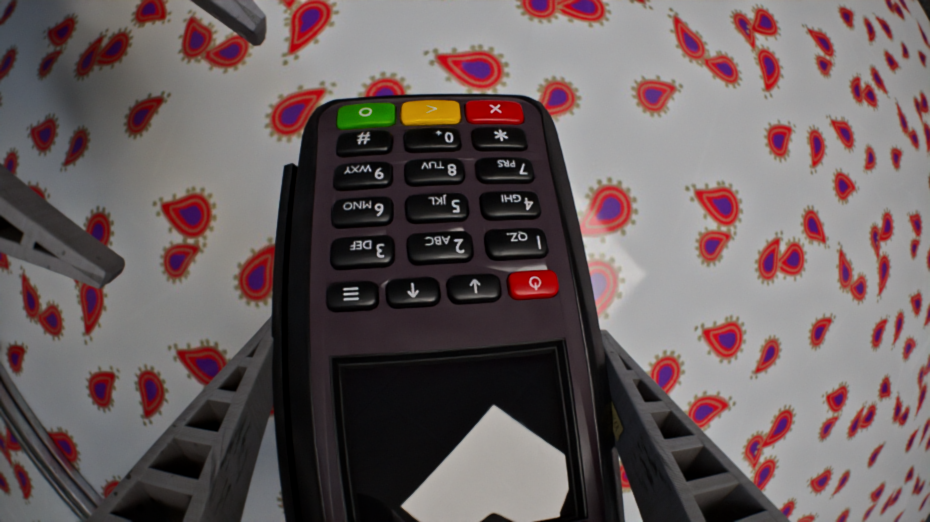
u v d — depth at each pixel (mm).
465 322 96
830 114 246
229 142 192
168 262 190
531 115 121
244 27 59
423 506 84
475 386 95
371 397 91
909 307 276
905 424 290
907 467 301
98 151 177
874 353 268
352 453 86
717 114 229
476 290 97
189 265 192
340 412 87
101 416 185
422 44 203
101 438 185
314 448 81
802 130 241
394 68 202
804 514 267
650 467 77
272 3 189
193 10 181
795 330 247
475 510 85
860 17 253
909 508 316
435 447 89
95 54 170
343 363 91
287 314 99
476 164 110
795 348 248
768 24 234
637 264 226
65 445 179
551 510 88
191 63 184
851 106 251
